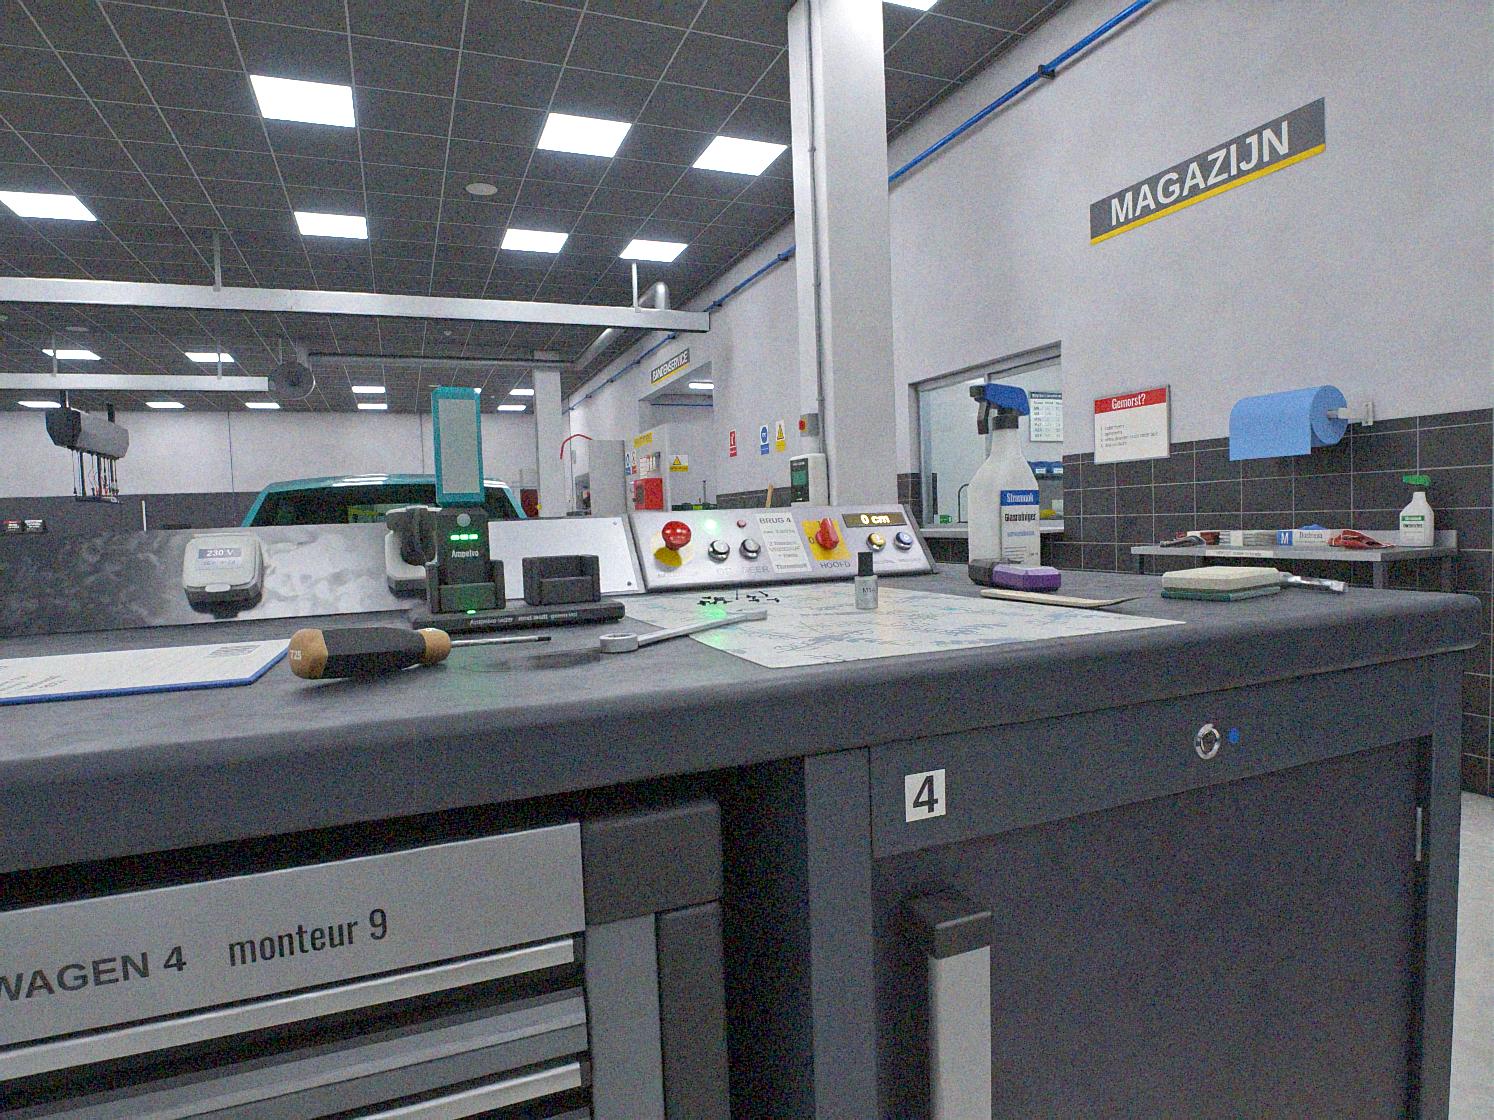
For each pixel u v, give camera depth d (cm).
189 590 91.8
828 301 439.6
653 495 716.1
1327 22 334.7
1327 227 341.2
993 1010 58.9
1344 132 332.1
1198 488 405.4
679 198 733.6
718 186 710.1
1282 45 352.9
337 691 49.9
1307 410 325.8
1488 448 292.8
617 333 1100.1
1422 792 76.8
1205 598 80.0
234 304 759.2
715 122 593.7
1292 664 65.9
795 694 49.6
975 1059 53.4
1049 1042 61.0
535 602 79.8
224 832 38.7
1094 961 62.4
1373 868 74.8
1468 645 75.5
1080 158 462.8
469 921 45.1
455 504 78.1
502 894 45.7
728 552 117.0
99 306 727.3
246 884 41.0
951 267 575.9
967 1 458.9
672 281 989.7
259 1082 41.8
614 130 598.3
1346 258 335.1
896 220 634.4
